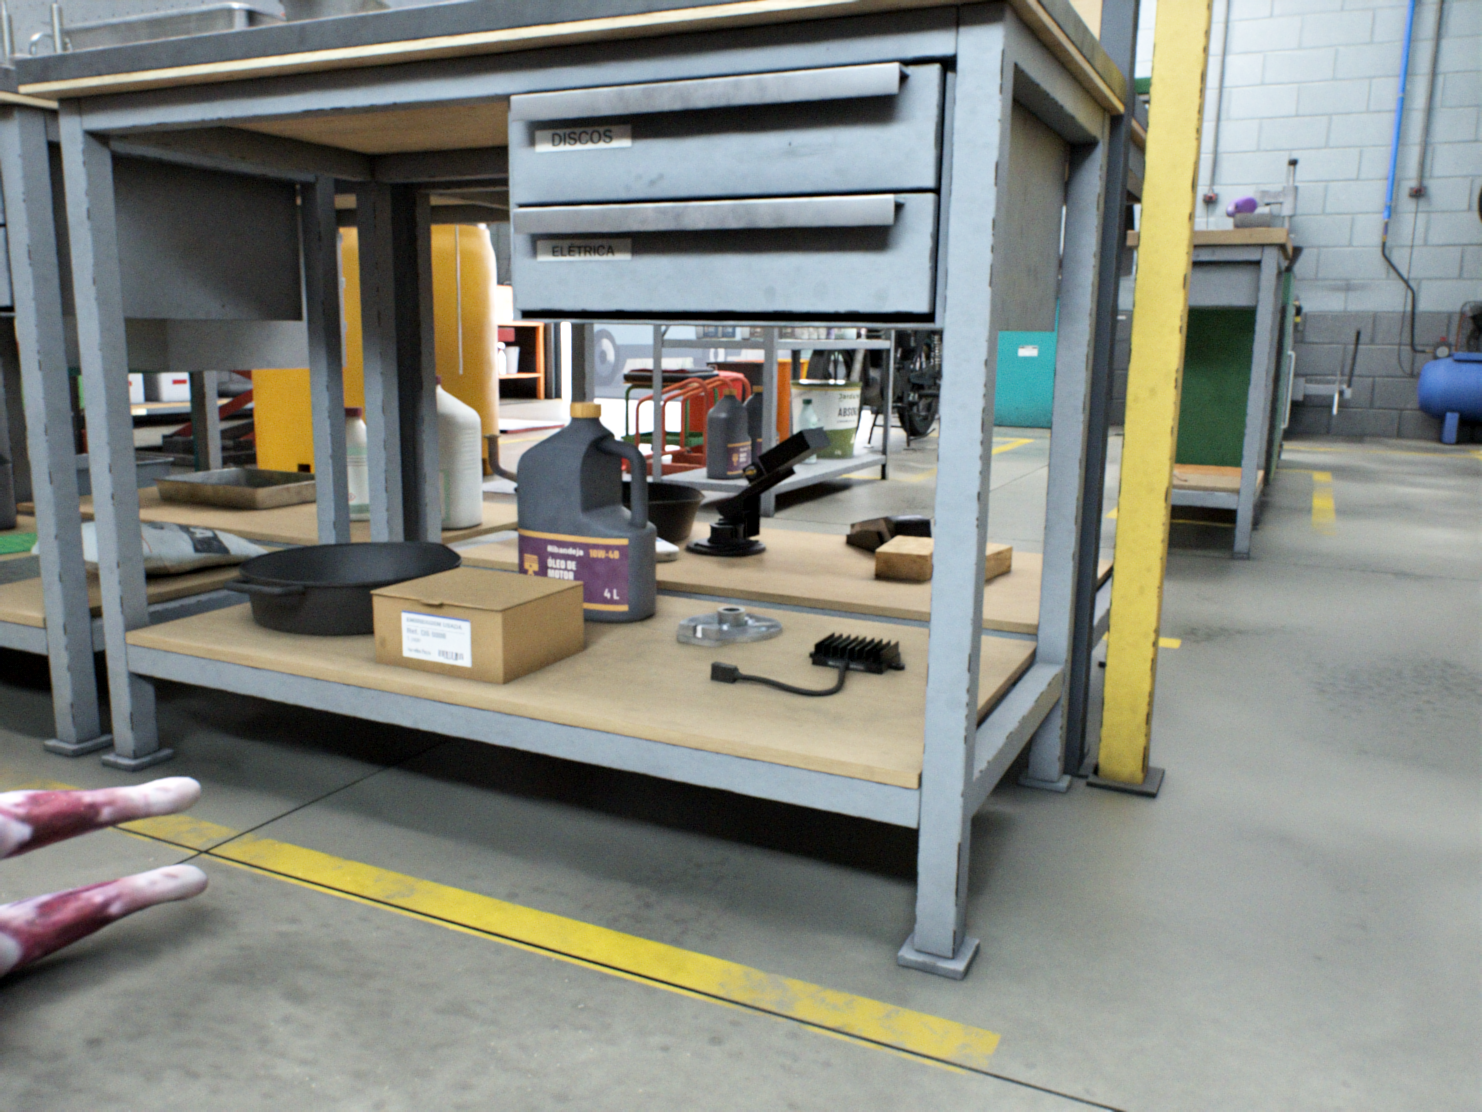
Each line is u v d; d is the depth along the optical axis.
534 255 1.197
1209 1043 1.013
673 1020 1.034
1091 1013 1.055
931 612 1.070
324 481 2.041
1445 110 7.099
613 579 1.632
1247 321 3.766
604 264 1.164
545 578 1.505
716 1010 1.050
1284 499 4.492
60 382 1.576
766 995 1.074
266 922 1.192
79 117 1.441
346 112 1.290
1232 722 1.863
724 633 1.572
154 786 1.160
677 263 1.129
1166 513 1.515
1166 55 1.420
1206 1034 1.026
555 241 1.182
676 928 1.193
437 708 1.347
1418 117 7.164
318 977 1.093
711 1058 0.981
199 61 1.288
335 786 1.547
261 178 1.889
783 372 6.289
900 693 1.349
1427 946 1.181
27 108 1.501
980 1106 0.925
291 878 1.288
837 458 4.715
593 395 2.593
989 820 1.472
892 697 1.333
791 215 1.036
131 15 2.121
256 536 2.331
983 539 1.062
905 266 1.034
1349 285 7.468
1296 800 1.551
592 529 1.627
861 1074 0.963
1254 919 1.231
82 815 1.095
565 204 1.285
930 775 1.096
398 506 2.015
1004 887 1.293
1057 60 1.154
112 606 1.563
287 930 1.177
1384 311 7.410
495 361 4.863
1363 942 1.187
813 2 0.987
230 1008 1.041
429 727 1.357
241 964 1.113
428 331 2.092
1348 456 6.216
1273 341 3.653
